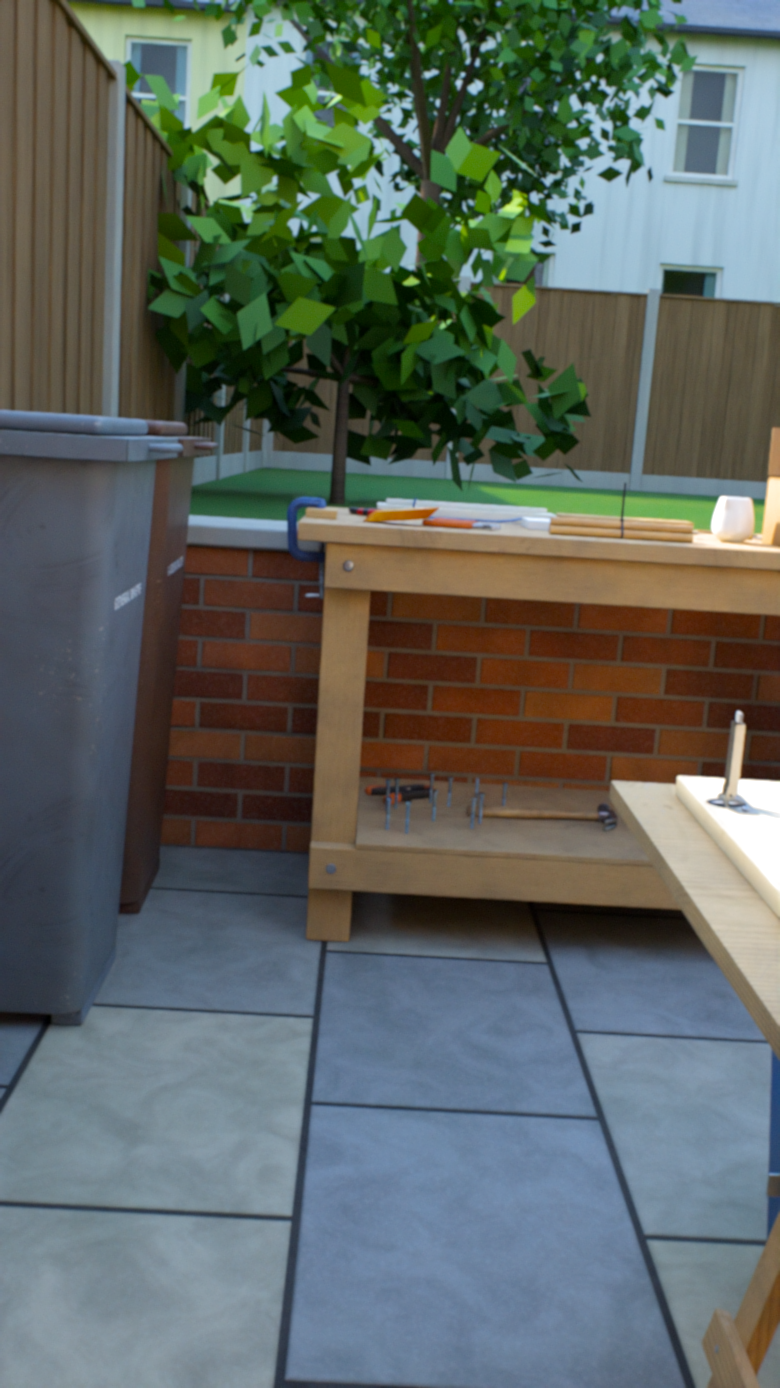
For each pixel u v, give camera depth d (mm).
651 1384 1460
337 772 2607
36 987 2185
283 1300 1563
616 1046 2286
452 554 2488
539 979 2553
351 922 2789
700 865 993
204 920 2746
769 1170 1680
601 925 2865
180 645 3120
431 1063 2180
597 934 2810
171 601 2759
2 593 2027
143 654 2599
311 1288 1586
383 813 2816
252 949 2609
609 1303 1594
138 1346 1468
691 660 3137
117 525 2071
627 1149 1950
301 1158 1872
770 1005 745
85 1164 1819
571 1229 1741
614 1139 1976
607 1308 1585
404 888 2615
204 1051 2171
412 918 2835
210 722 3156
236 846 3217
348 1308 1554
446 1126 1982
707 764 3187
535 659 3138
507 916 2884
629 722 3166
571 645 3128
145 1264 1612
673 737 3174
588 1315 1570
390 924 2792
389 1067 2157
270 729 3162
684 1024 2393
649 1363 1494
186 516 2867
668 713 3162
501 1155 1911
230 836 3212
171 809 3197
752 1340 1250
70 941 2170
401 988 2470
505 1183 1839
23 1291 1548
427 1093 2079
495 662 3134
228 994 2395
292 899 2903
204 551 3078
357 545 2483
